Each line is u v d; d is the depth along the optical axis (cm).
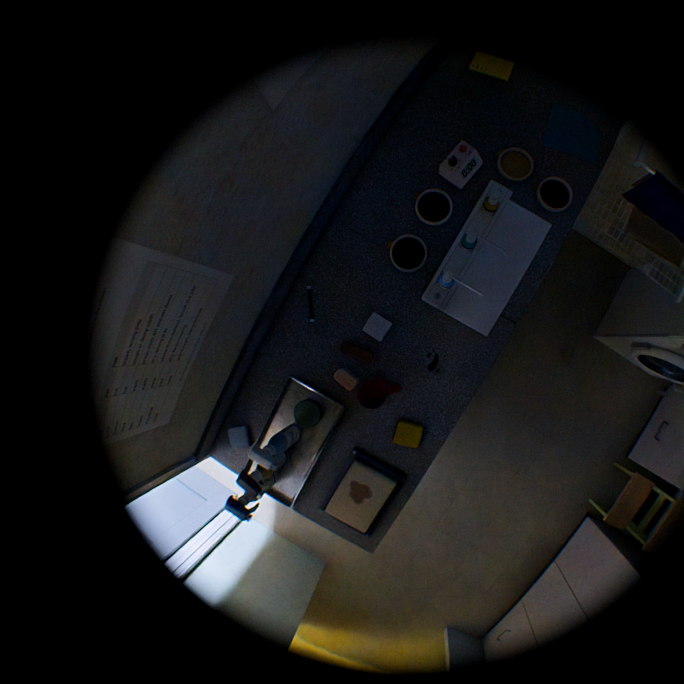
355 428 87.7
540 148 81.2
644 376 171.6
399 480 86.8
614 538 148.5
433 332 85.3
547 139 80.8
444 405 86.3
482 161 80.1
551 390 174.2
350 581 186.0
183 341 57.3
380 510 87.4
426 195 82.8
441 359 85.6
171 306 49.5
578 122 80.0
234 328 73.4
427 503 180.7
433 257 84.2
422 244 83.2
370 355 81.9
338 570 185.8
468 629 185.4
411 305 85.1
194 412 74.5
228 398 85.3
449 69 80.6
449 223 83.5
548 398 174.6
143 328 45.5
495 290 83.4
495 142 81.6
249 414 88.7
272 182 56.8
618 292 166.4
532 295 83.7
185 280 49.6
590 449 175.3
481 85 80.6
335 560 185.4
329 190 78.7
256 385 88.1
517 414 175.7
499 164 80.6
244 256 62.2
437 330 85.2
